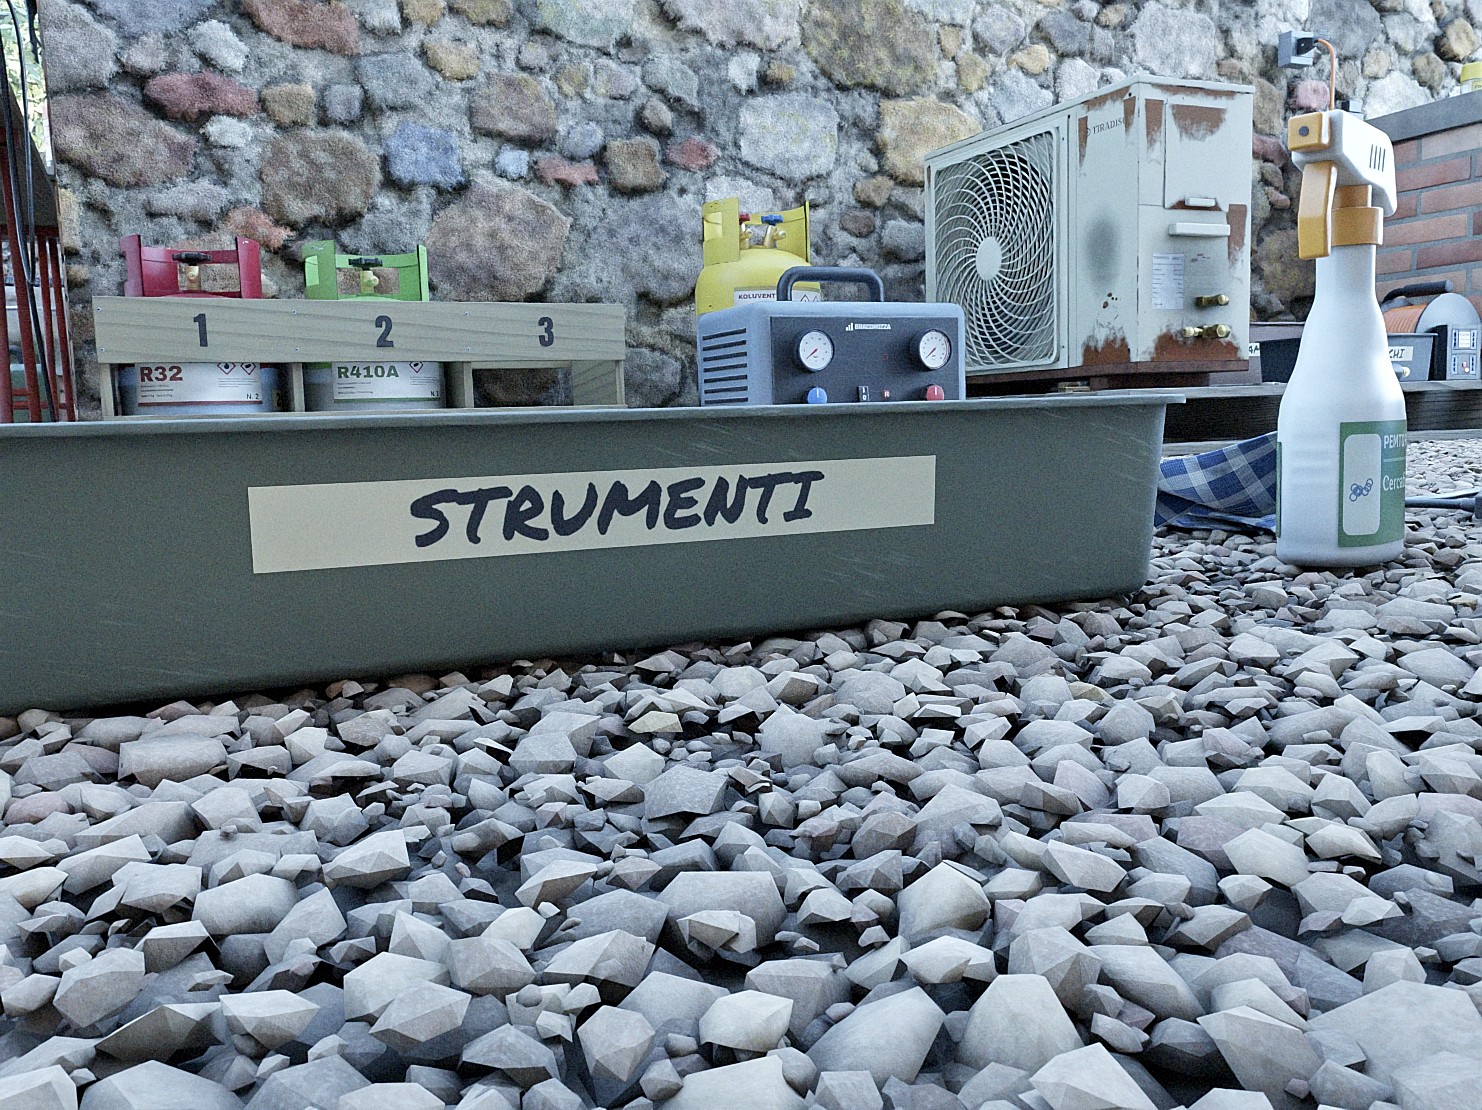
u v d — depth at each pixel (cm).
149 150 219.5
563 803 28.2
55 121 213.1
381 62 235.0
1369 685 37.1
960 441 50.8
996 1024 17.5
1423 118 307.7
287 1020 18.5
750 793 30.7
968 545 51.7
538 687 42.6
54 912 23.3
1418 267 313.3
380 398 208.8
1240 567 67.5
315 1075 17.1
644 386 261.6
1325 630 48.0
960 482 51.1
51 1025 19.5
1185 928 21.4
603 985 20.1
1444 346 280.0
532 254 249.0
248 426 38.9
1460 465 151.7
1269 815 26.1
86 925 23.5
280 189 229.0
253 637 40.6
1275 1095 16.7
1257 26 326.5
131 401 199.0
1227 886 22.5
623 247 257.8
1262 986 18.6
